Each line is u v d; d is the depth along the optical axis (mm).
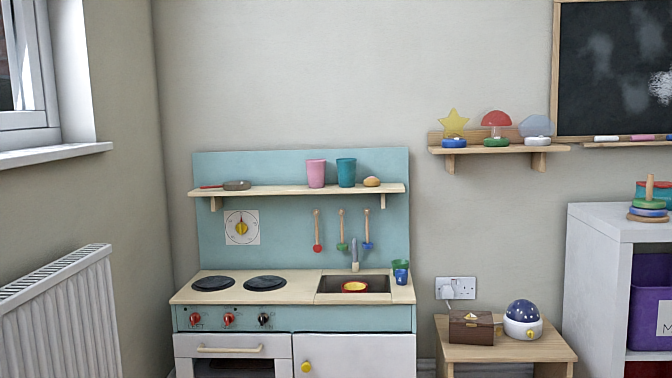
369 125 1803
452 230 1842
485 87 1752
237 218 1859
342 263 1858
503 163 1790
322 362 1595
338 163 1708
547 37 1710
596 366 1552
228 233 1871
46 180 1199
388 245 1834
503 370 1901
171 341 1911
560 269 1837
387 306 1566
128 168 1606
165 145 1869
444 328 1746
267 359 1787
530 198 1803
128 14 1622
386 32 1746
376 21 1743
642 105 1711
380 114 1793
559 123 1741
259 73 1801
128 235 1597
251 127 1835
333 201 1822
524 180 1794
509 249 1838
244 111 1827
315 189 1706
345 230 1837
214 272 1863
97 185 1423
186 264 1940
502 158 1787
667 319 1442
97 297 1247
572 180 1781
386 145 1810
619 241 1393
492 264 1852
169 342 1893
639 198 1506
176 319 1626
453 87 1760
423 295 1891
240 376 1680
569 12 1680
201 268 1902
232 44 1791
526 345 1602
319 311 1585
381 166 1789
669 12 1656
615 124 1728
